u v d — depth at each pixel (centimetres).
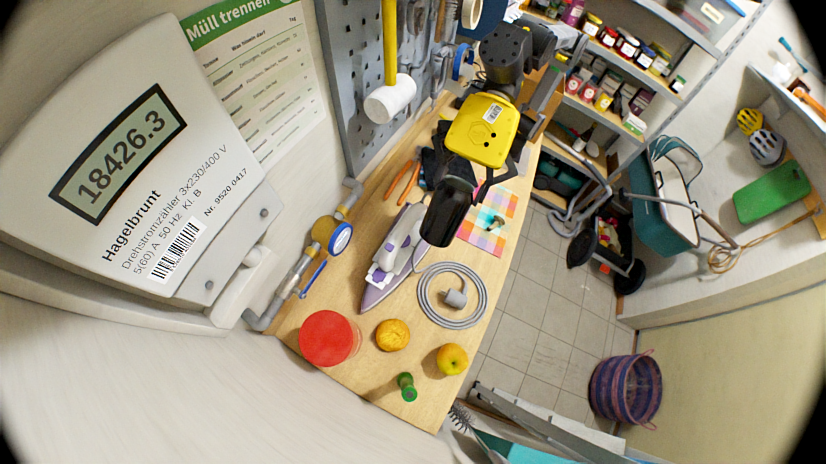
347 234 46.0
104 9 5.3
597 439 46.7
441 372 46.3
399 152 69.5
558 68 46.1
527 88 65.0
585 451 33.4
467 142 33.6
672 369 83.6
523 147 69.8
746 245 48.9
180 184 14.2
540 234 163.2
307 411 25.1
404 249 50.9
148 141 10.3
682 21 39.6
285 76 23.8
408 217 46.5
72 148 5.9
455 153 36.5
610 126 96.9
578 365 120.2
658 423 72.5
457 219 36.4
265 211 25.7
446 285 55.3
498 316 135.7
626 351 122.0
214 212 18.6
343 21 24.3
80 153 6.4
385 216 63.2
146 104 9.1
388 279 47.8
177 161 13.2
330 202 50.1
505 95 30.8
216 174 17.2
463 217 37.0
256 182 22.2
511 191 68.8
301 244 46.7
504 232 62.1
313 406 27.5
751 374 35.4
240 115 21.3
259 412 18.4
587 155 133.1
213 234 19.4
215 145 15.8
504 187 69.8
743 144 56.7
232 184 19.3
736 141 61.9
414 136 74.8
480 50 25.2
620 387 88.0
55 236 6.0
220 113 14.8
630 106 99.8
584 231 143.9
